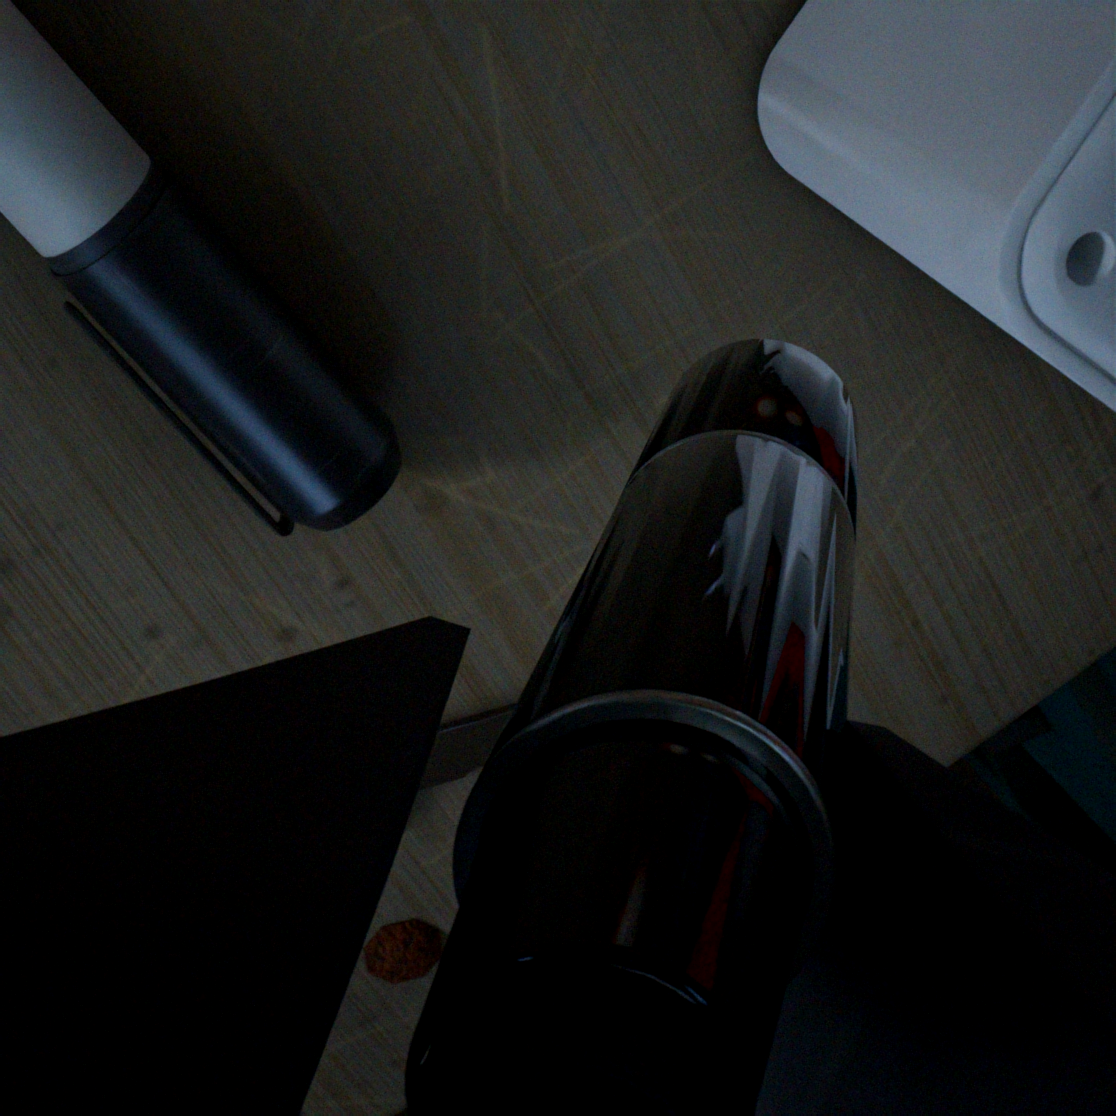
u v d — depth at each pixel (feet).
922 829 0.218
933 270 0.791
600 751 0.219
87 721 0.184
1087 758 2.200
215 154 0.888
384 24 0.891
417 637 0.242
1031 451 1.010
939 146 0.780
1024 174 0.727
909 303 0.975
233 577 0.933
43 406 0.897
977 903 0.199
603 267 0.937
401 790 0.190
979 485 1.008
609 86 0.919
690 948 0.179
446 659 0.237
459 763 0.972
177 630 0.933
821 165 0.870
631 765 0.214
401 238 0.914
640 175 0.931
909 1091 0.198
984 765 3.247
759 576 0.278
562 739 0.228
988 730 1.046
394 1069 1.017
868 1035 0.213
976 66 0.788
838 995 0.224
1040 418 1.007
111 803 0.168
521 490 0.953
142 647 0.932
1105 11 0.738
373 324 0.920
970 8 0.813
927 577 1.014
